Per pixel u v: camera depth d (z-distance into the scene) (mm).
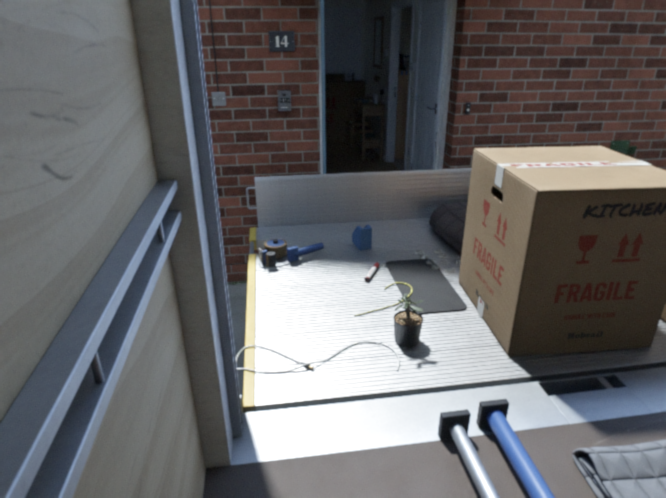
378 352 1436
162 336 739
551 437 1131
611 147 3668
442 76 3468
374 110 6780
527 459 1005
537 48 3279
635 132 3649
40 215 369
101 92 527
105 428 475
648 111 3592
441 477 1032
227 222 3476
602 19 3260
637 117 3600
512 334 1379
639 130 3647
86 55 487
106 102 542
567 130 3562
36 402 312
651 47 3390
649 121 3628
